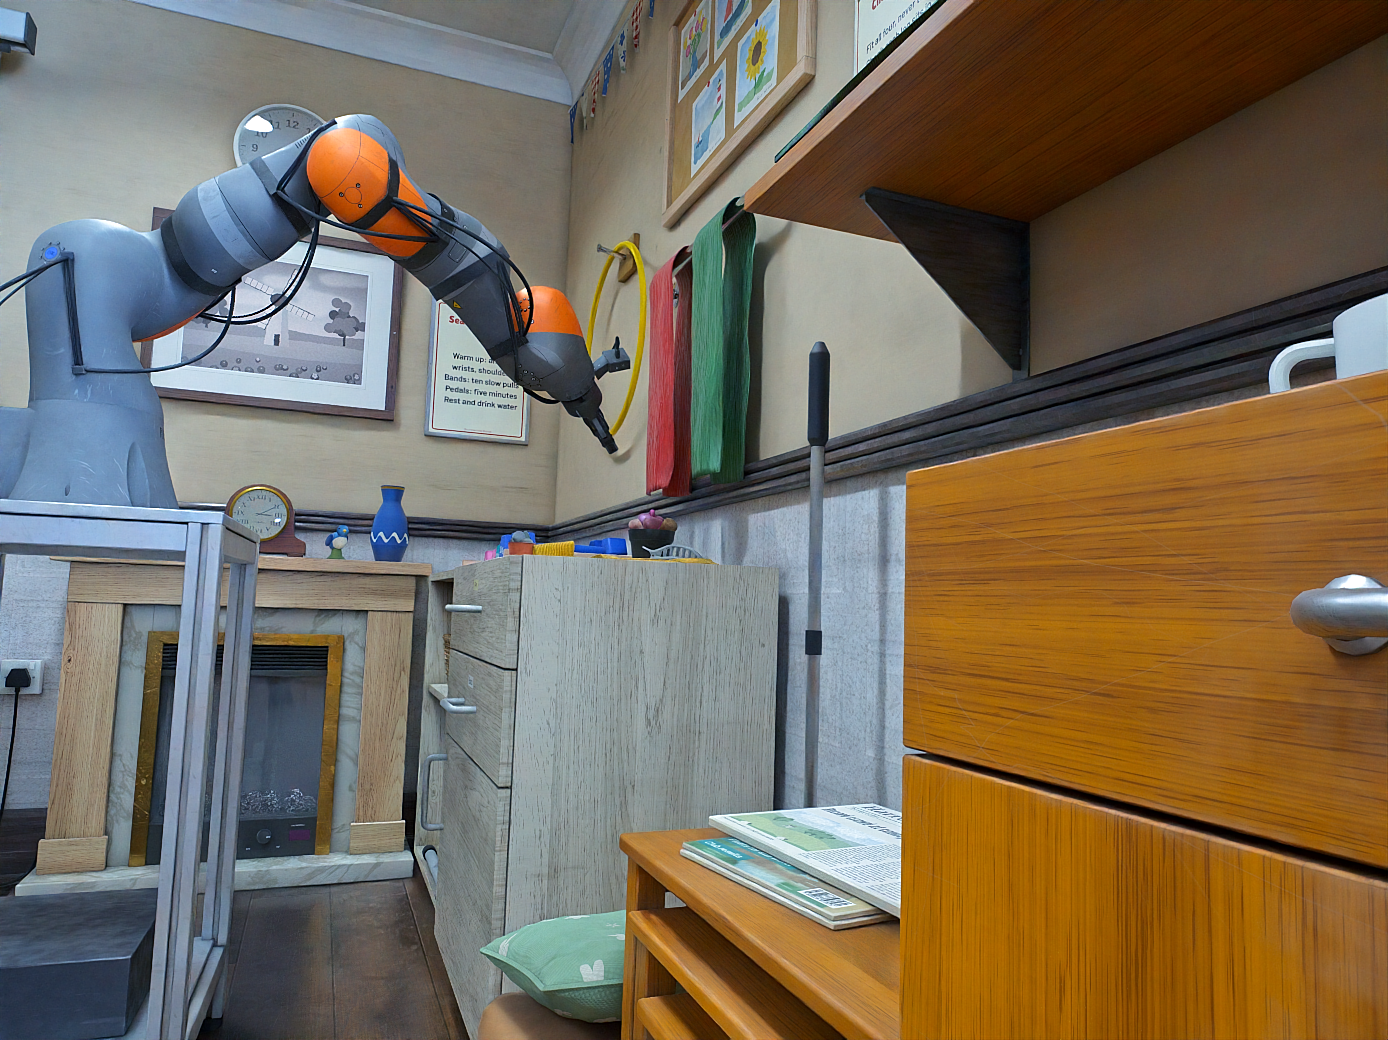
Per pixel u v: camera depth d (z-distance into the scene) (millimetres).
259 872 2322
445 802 1732
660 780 1352
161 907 1177
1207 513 284
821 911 635
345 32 2839
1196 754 283
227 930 1576
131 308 1363
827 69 1460
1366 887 235
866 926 632
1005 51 702
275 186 1351
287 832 2446
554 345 1568
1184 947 282
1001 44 694
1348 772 241
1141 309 858
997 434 1002
